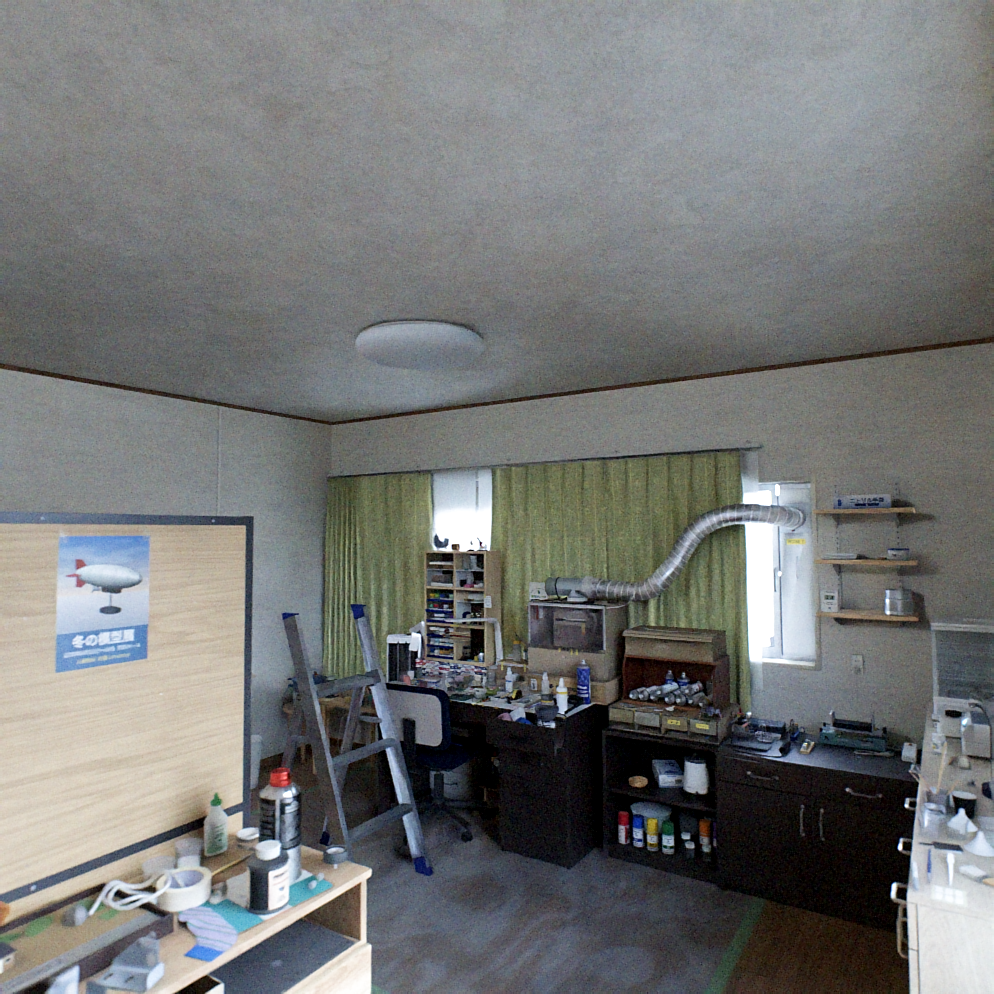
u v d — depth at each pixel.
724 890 3.012
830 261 2.204
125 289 2.415
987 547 3.050
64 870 1.509
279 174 1.652
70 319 2.743
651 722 3.288
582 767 3.359
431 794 4.148
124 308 2.616
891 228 1.964
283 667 4.830
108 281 2.337
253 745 4.262
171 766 1.729
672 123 1.455
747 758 2.969
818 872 2.800
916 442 3.215
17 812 1.440
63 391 3.681
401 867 3.248
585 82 1.321
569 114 1.422
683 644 3.369
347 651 4.954
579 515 4.083
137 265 2.201
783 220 1.912
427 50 1.230
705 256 2.160
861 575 3.313
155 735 1.697
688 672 3.582
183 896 1.483
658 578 3.510
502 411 4.463
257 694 4.641
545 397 4.282
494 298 2.536
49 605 1.508
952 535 3.123
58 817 1.506
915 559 3.155
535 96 1.363
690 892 3.003
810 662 3.469
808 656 3.507
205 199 1.772
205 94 1.348
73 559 1.553
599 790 3.509
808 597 3.519
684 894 2.987
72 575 1.550
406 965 2.505
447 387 4.070
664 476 3.804
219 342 3.088
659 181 1.697
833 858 2.773
